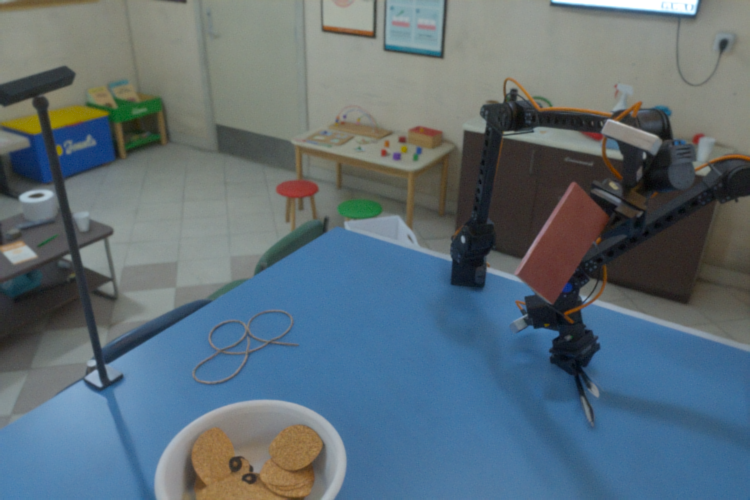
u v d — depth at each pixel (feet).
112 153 16.638
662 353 5.094
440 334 5.256
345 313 5.500
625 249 4.410
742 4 10.070
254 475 3.810
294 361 4.893
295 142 13.617
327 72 14.739
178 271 11.871
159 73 17.716
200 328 5.252
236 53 15.969
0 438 4.114
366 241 6.726
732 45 10.252
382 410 4.431
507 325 5.395
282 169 16.735
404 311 5.549
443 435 4.230
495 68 12.595
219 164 16.957
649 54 11.049
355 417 4.363
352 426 4.285
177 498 3.617
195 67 16.897
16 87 3.465
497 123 4.875
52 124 15.166
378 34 13.660
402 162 12.615
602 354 5.064
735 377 4.845
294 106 15.657
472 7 12.359
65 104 16.594
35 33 15.447
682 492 3.853
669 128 3.613
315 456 3.803
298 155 13.858
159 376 4.699
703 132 11.084
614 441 4.218
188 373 4.737
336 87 14.771
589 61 11.615
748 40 10.215
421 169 12.819
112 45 17.307
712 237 11.690
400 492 3.803
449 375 4.787
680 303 11.282
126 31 17.561
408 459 4.036
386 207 14.706
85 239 9.933
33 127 14.925
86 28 16.536
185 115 17.829
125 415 4.328
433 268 6.242
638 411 4.483
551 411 4.462
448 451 4.105
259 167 16.837
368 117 14.130
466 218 12.671
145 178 15.949
